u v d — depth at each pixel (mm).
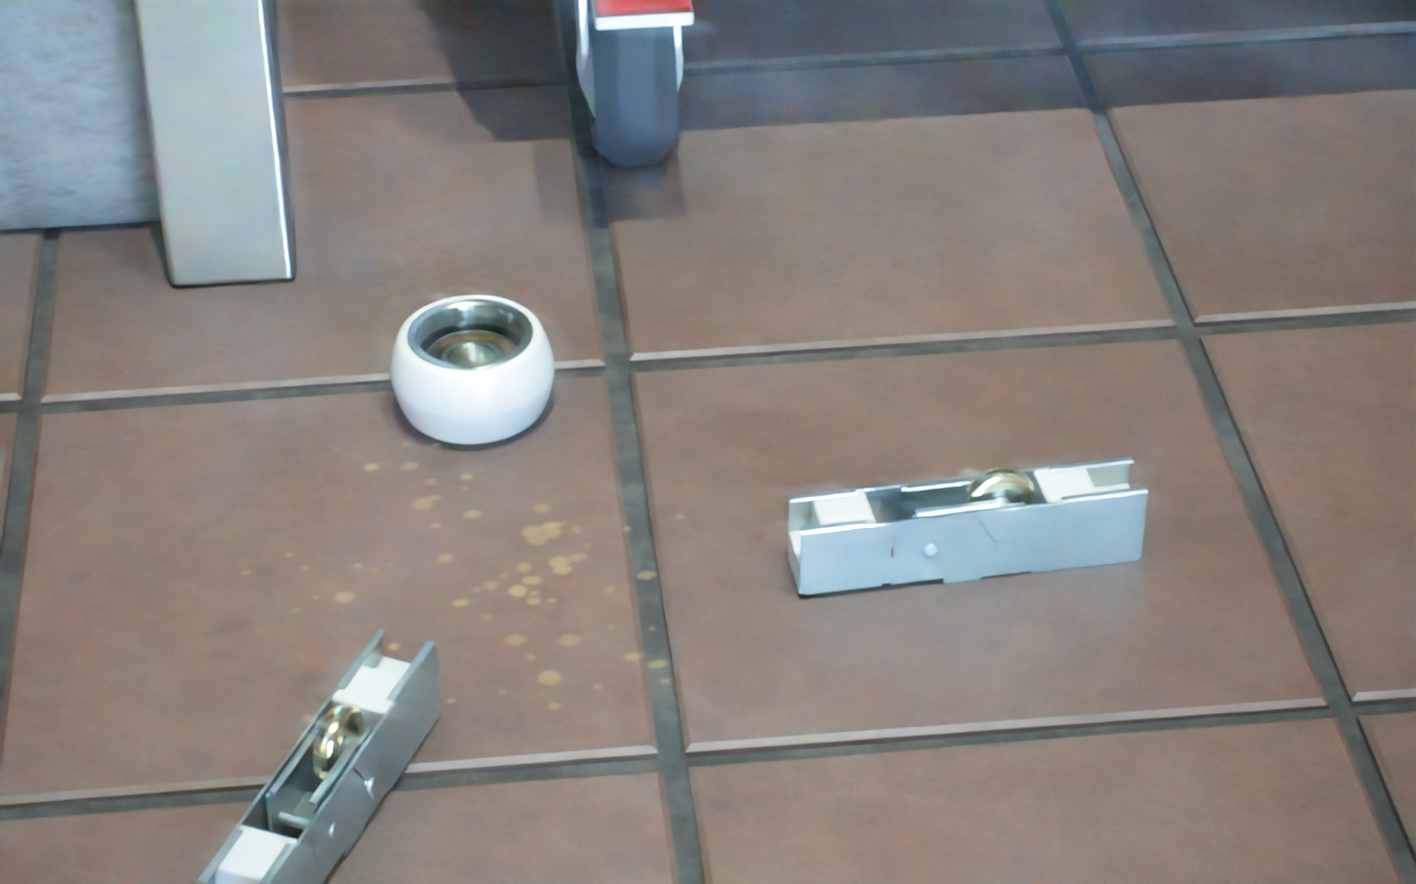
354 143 1163
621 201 1129
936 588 947
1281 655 922
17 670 918
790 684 911
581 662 919
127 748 890
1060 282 1085
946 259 1097
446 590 947
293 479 994
